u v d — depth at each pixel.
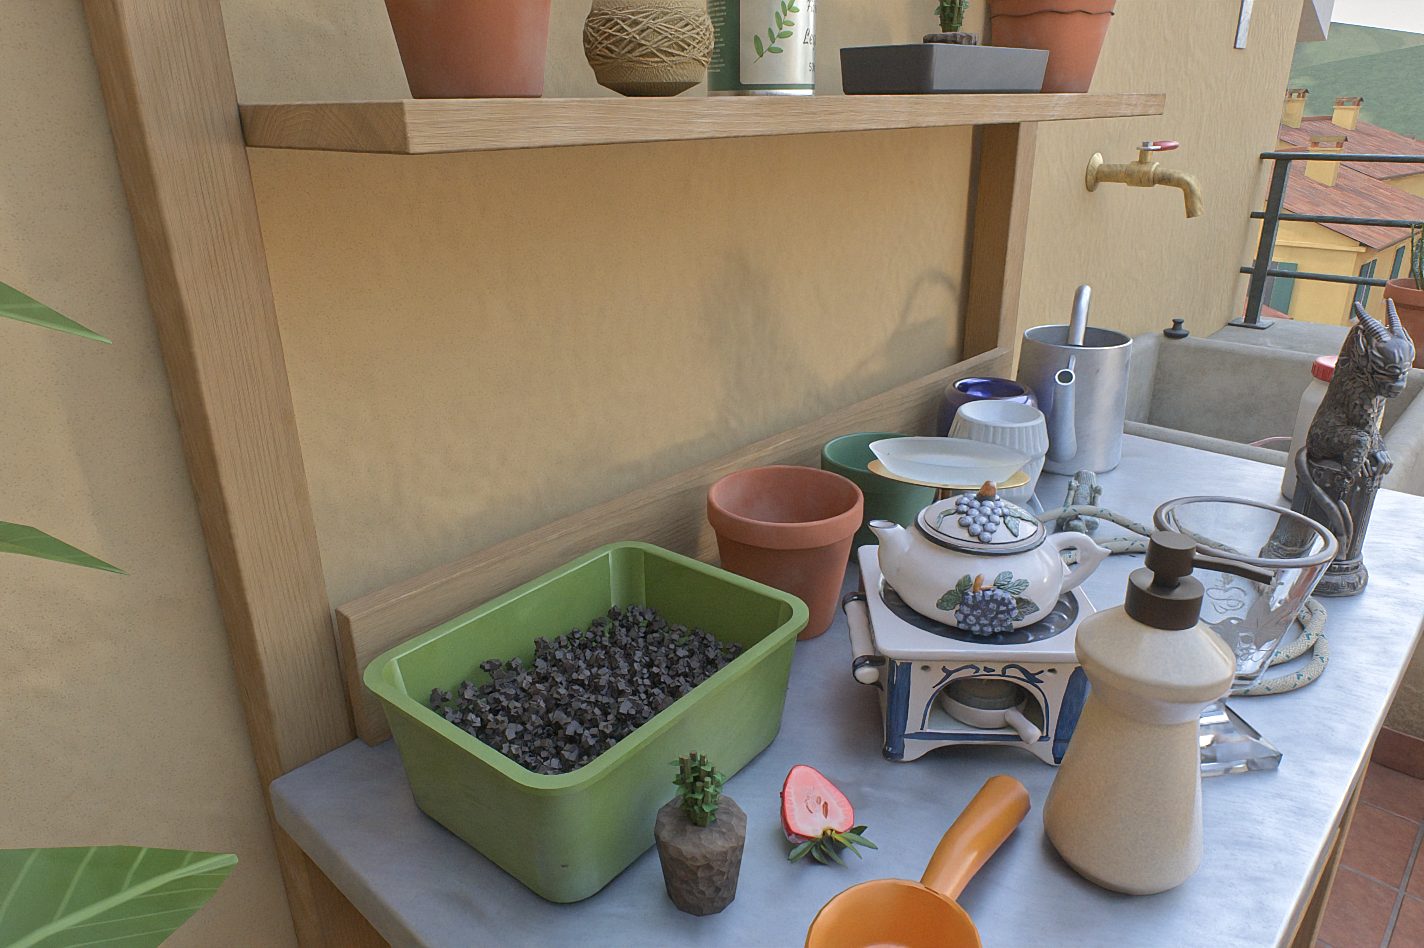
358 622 0.536
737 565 0.650
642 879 0.466
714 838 0.433
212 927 0.596
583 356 0.707
